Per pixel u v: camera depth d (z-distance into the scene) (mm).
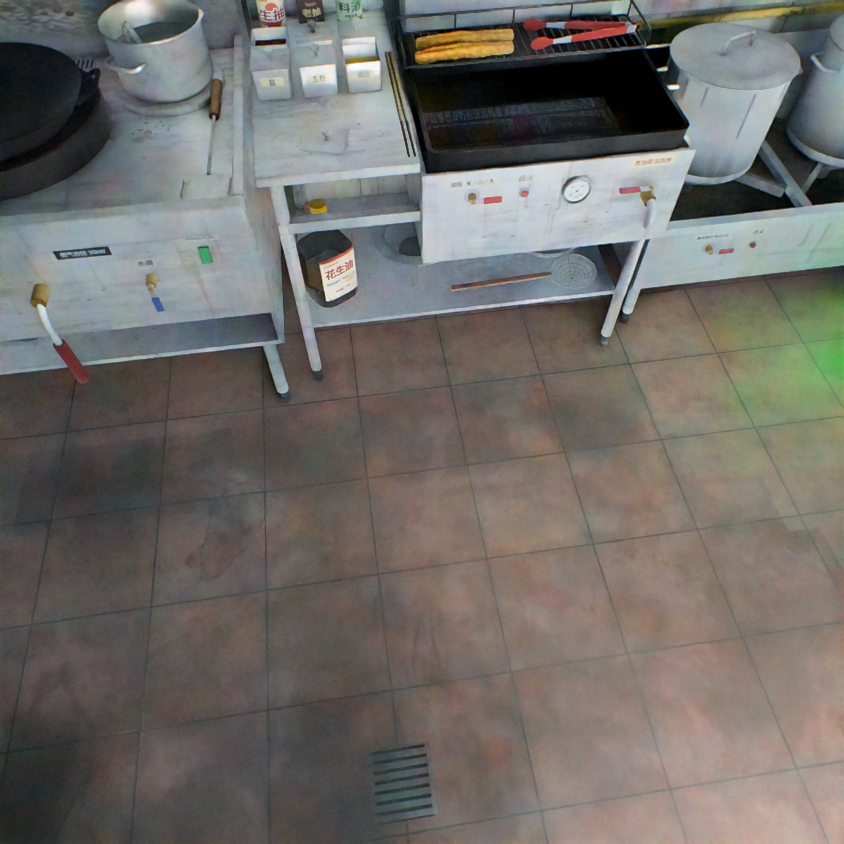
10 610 1750
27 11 1701
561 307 2336
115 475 1971
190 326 1876
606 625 1718
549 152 1557
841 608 1741
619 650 1683
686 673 1652
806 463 1982
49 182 1504
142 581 1791
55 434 2053
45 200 1483
